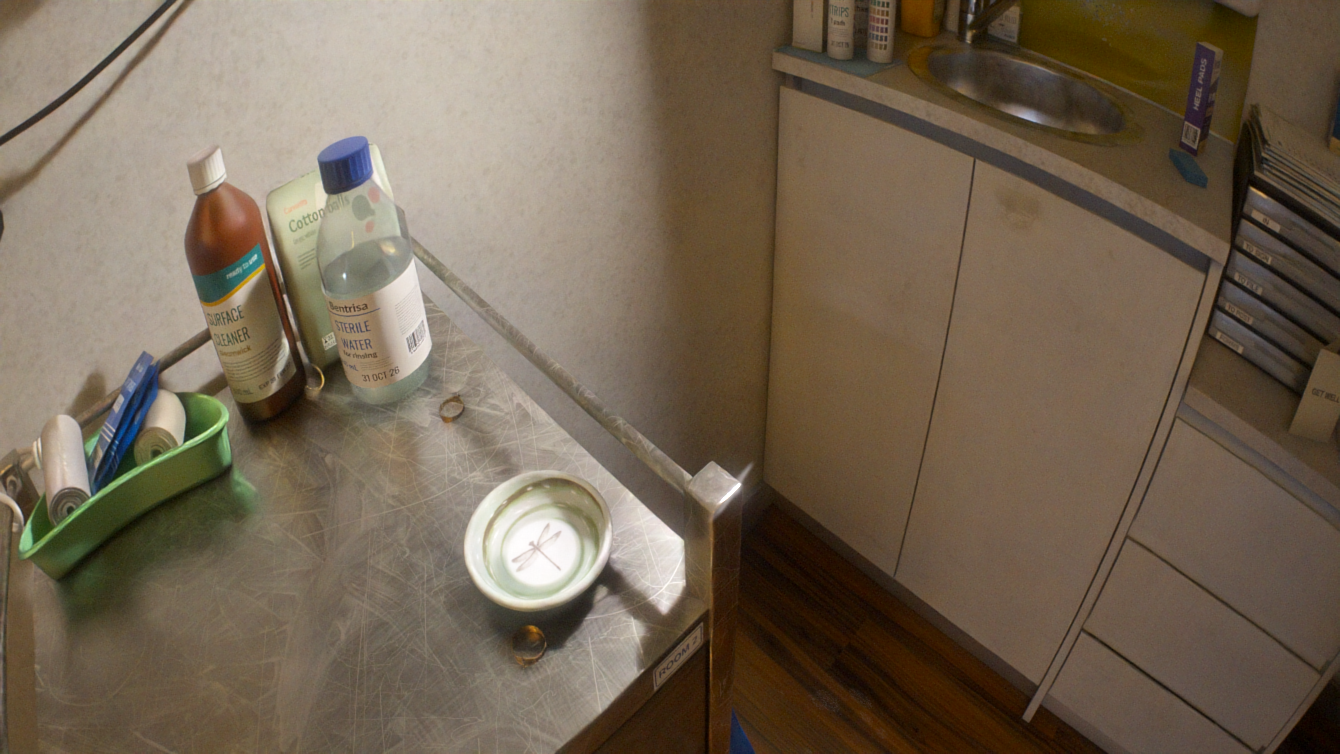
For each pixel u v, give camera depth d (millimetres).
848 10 959
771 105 1097
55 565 365
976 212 901
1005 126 817
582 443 1044
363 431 512
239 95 510
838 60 1000
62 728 284
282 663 355
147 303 498
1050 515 968
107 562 396
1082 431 877
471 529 409
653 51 873
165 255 500
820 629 1354
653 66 883
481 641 377
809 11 1007
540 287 878
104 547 406
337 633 375
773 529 1555
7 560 311
